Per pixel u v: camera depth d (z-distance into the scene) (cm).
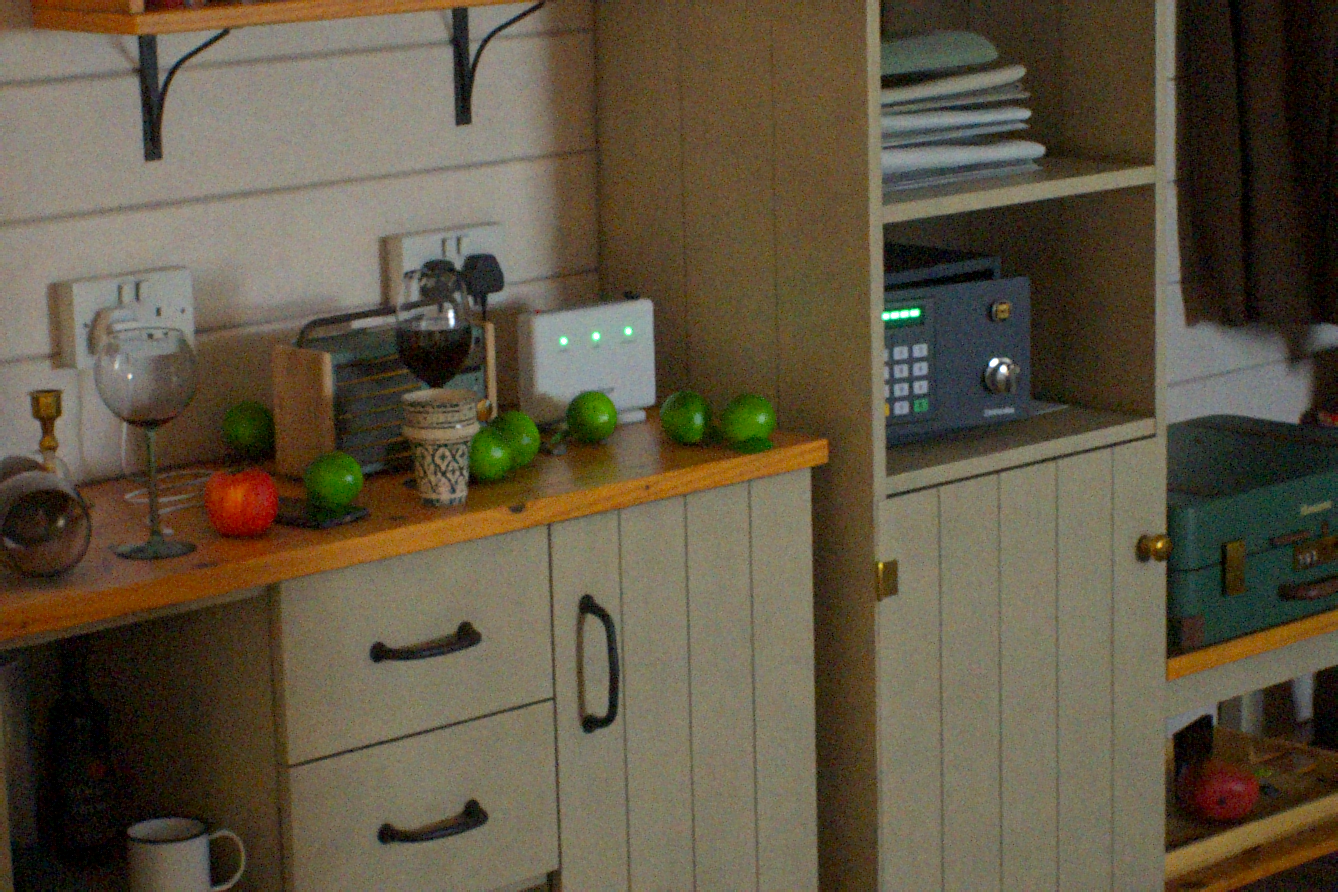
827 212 378.7
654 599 365.1
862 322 377.2
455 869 350.9
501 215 397.4
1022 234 422.6
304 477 347.4
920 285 415.2
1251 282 475.1
